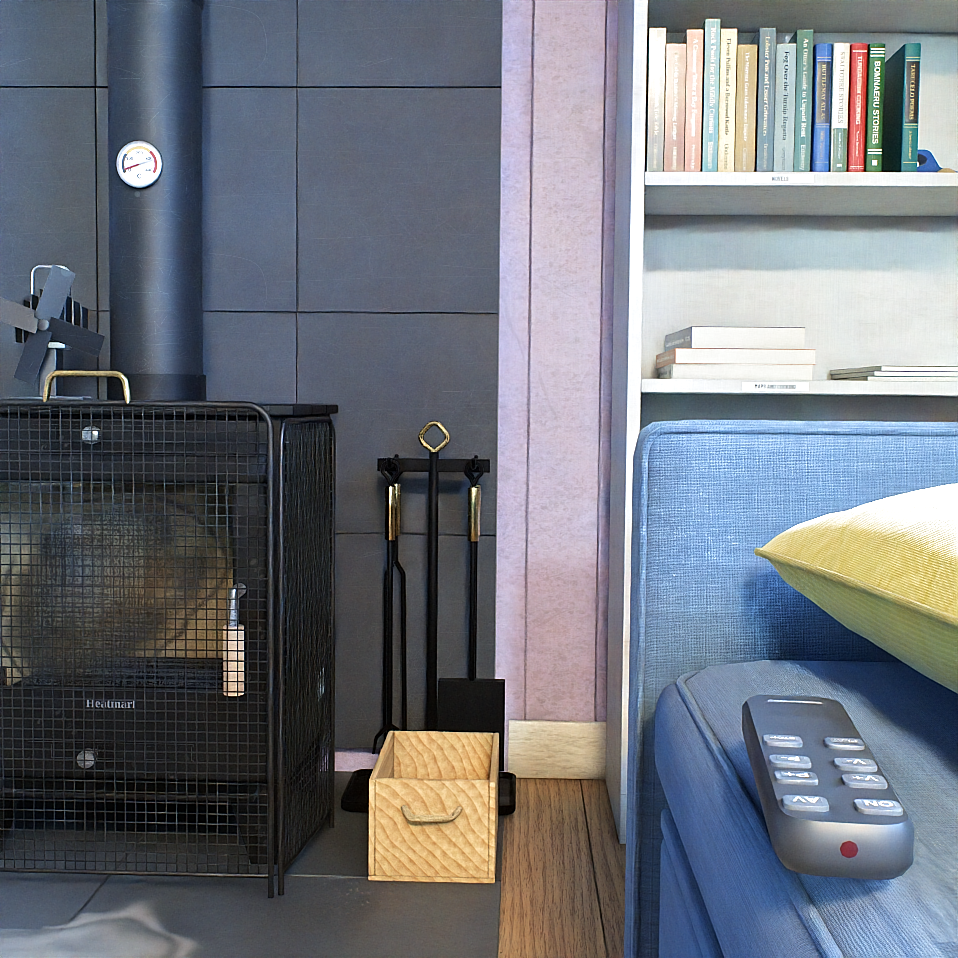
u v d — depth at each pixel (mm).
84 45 1943
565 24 1944
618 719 1760
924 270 1920
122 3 1663
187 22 1687
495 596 1979
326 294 1952
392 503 1833
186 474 1548
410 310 1949
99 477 1553
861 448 836
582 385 1977
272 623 1476
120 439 1575
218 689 1583
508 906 1502
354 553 1976
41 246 1965
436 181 1935
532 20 1947
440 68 1925
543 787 1968
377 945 1378
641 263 1667
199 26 1716
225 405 1461
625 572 1693
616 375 1876
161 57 1665
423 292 1946
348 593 1980
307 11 1927
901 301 1924
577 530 1991
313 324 1956
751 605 842
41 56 1946
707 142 1688
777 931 434
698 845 596
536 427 1984
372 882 1558
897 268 1921
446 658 1981
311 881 1559
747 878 487
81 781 1589
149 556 1480
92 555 1481
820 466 836
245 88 1938
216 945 1374
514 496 1992
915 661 610
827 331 1931
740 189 1694
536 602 2001
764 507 839
